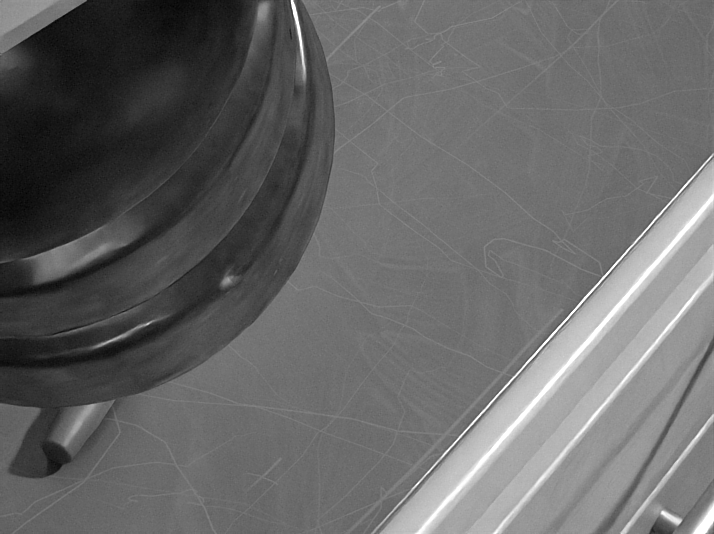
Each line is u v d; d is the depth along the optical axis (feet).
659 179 1.561
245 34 0.549
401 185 1.531
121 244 0.576
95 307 0.610
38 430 1.333
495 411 1.392
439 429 1.364
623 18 1.702
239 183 0.609
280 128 0.631
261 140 0.610
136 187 0.538
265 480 1.320
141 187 0.540
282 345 1.406
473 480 1.352
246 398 1.369
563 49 1.665
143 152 0.526
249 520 1.296
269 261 0.690
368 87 1.609
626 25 1.696
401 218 1.506
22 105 0.488
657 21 1.704
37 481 1.303
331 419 1.362
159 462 1.323
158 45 0.506
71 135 0.501
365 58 1.635
